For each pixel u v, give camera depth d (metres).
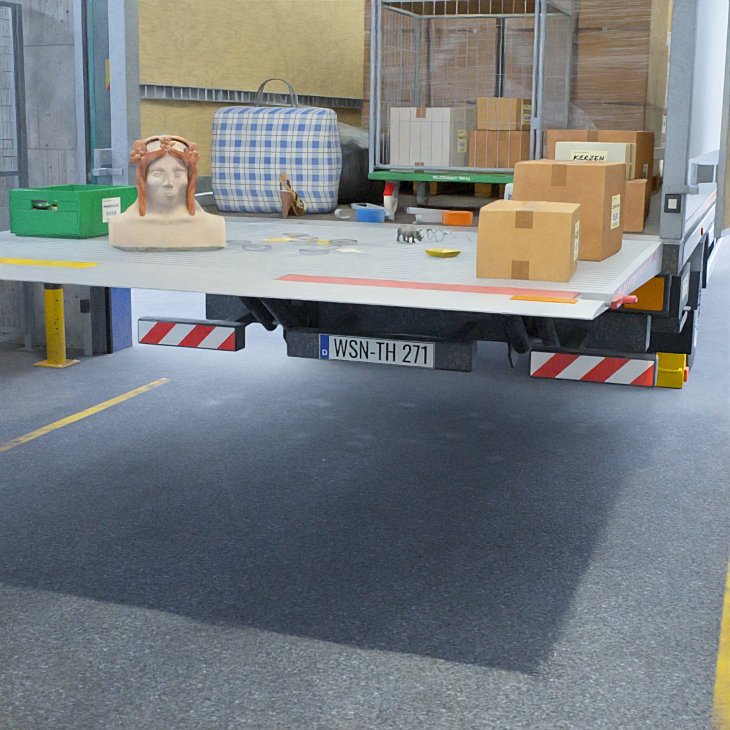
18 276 3.064
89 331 6.883
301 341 4.952
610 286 2.986
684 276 4.743
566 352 4.574
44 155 6.895
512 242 3.060
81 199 3.940
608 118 6.250
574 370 4.572
